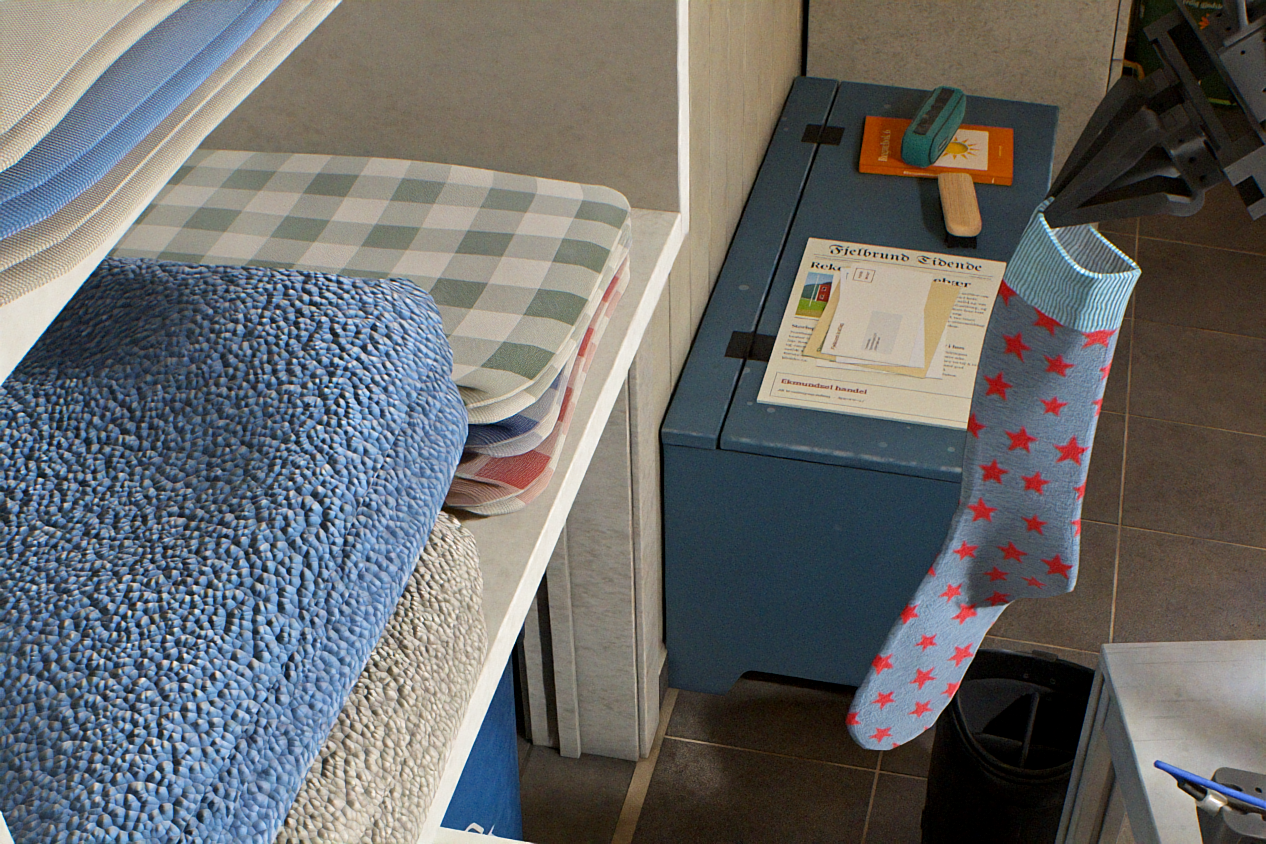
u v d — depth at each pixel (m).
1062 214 0.847
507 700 1.796
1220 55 0.773
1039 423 0.941
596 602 2.244
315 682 0.415
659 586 2.392
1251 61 0.775
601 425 0.632
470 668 0.517
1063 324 0.880
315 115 0.711
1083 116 2.809
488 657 0.539
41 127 0.243
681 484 2.260
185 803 0.362
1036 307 0.884
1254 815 0.856
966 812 2.008
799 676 2.462
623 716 2.389
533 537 0.575
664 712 2.514
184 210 0.648
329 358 0.428
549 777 2.438
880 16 2.769
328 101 0.705
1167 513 2.771
